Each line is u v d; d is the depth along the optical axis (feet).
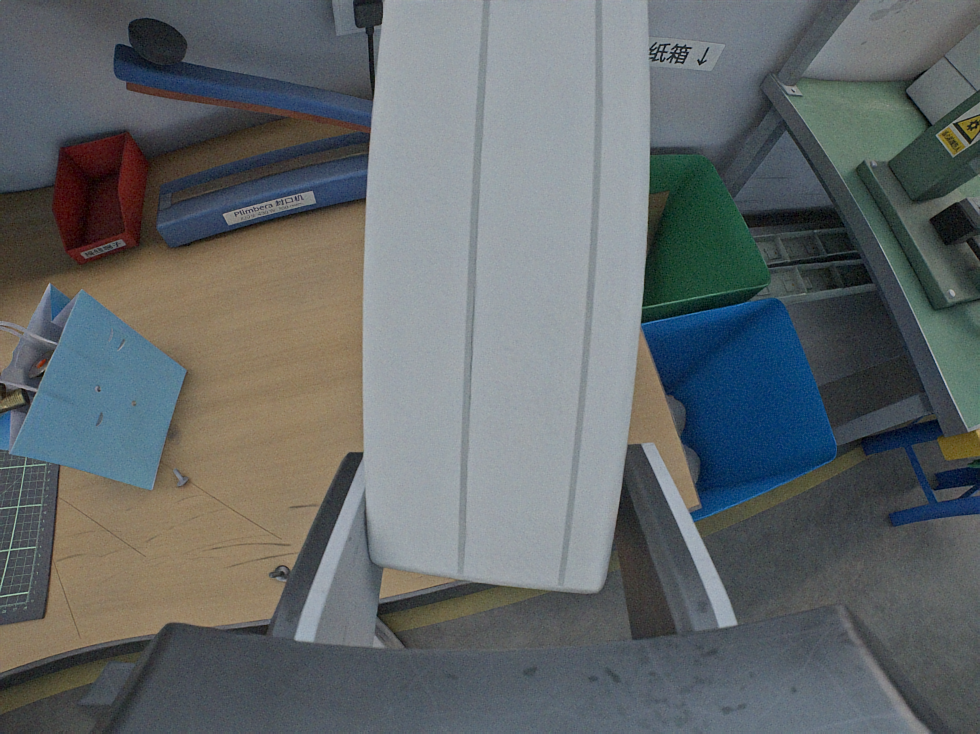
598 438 0.288
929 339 2.105
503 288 0.279
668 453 1.922
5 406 1.028
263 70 1.944
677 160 3.369
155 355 1.595
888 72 2.808
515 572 0.315
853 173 2.431
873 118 2.680
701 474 4.397
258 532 1.670
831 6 2.130
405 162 0.272
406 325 0.292
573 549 0.306
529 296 0.278
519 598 3.985
